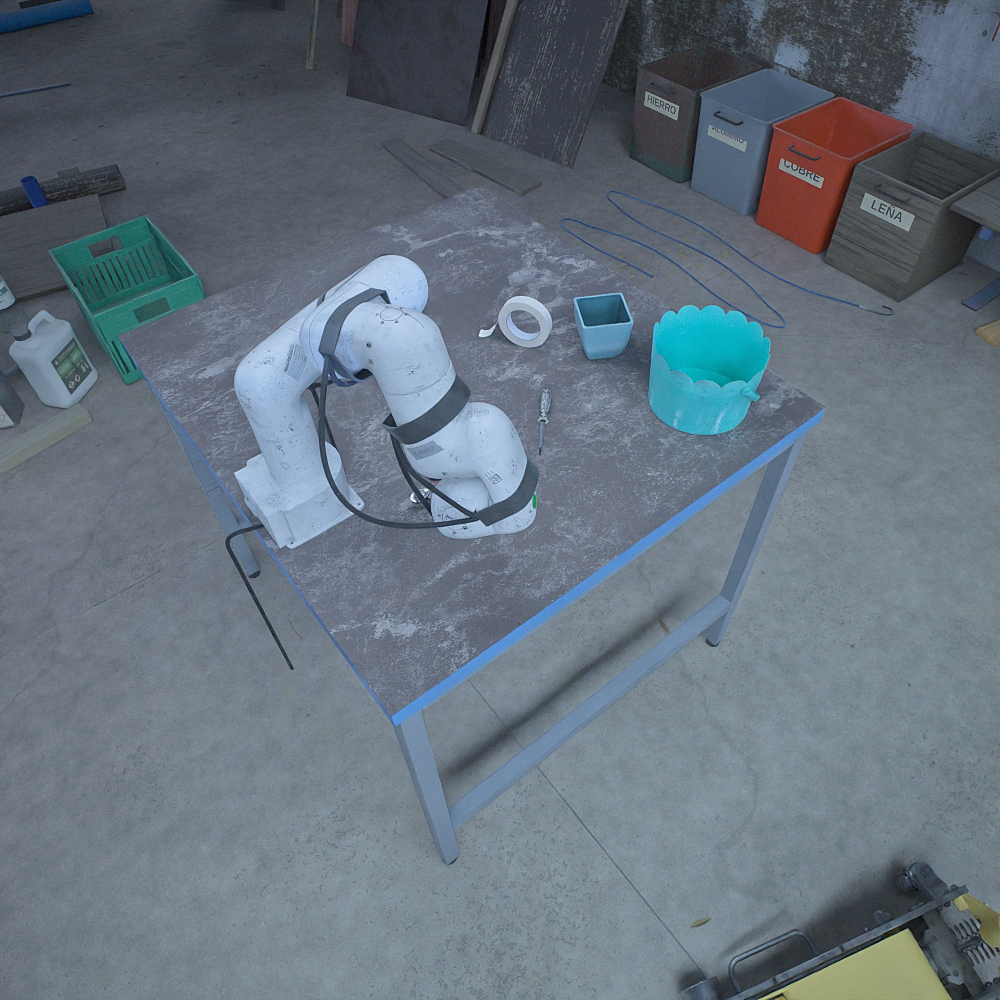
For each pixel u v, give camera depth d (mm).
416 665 963
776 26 3079
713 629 1804
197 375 1337
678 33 3484
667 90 3106
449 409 772
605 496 1134
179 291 2439
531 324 1405
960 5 2507
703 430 1201
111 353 2428
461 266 1533
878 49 2797
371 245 1592
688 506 1120
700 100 3051
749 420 1230
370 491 1152
